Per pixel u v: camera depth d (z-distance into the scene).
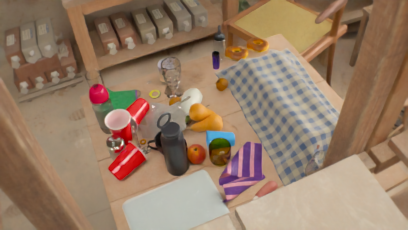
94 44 2.860
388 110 0.548
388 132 0.609
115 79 2.811
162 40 2.853
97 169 2.268
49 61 2.620
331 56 2.362
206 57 1.712
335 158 0.630
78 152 2.359
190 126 1.441
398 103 0.548
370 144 0.613
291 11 2.426
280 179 1.267
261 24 2.333
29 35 2.576
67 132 2.475
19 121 0.311
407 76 0.500
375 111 0.530
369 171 0.563
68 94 2.722
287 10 2.435
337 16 2.109
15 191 0.332
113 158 1.325
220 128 1.385
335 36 2.230
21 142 0.298
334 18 2.137
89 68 2.526
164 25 2.789
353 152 0.599
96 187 2.181
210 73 1.638
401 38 0.426
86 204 2.104
